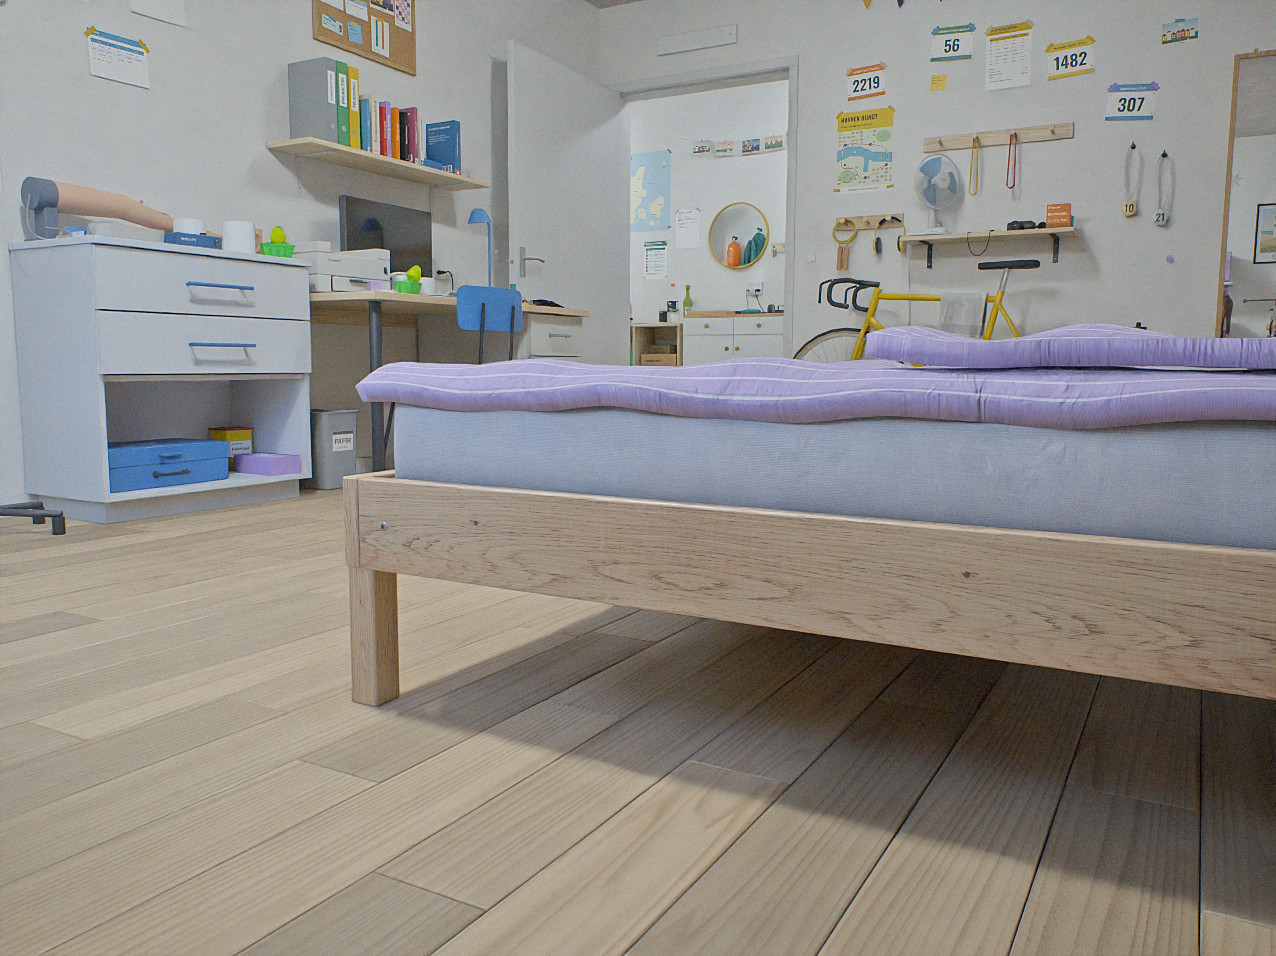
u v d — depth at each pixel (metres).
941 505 1.020
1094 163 4.657
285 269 3.446
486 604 2.023
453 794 1.132
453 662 1.630
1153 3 4.478
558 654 1.678
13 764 1.208
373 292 3.470
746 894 0.922
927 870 0.967
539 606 2.009
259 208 3.860
